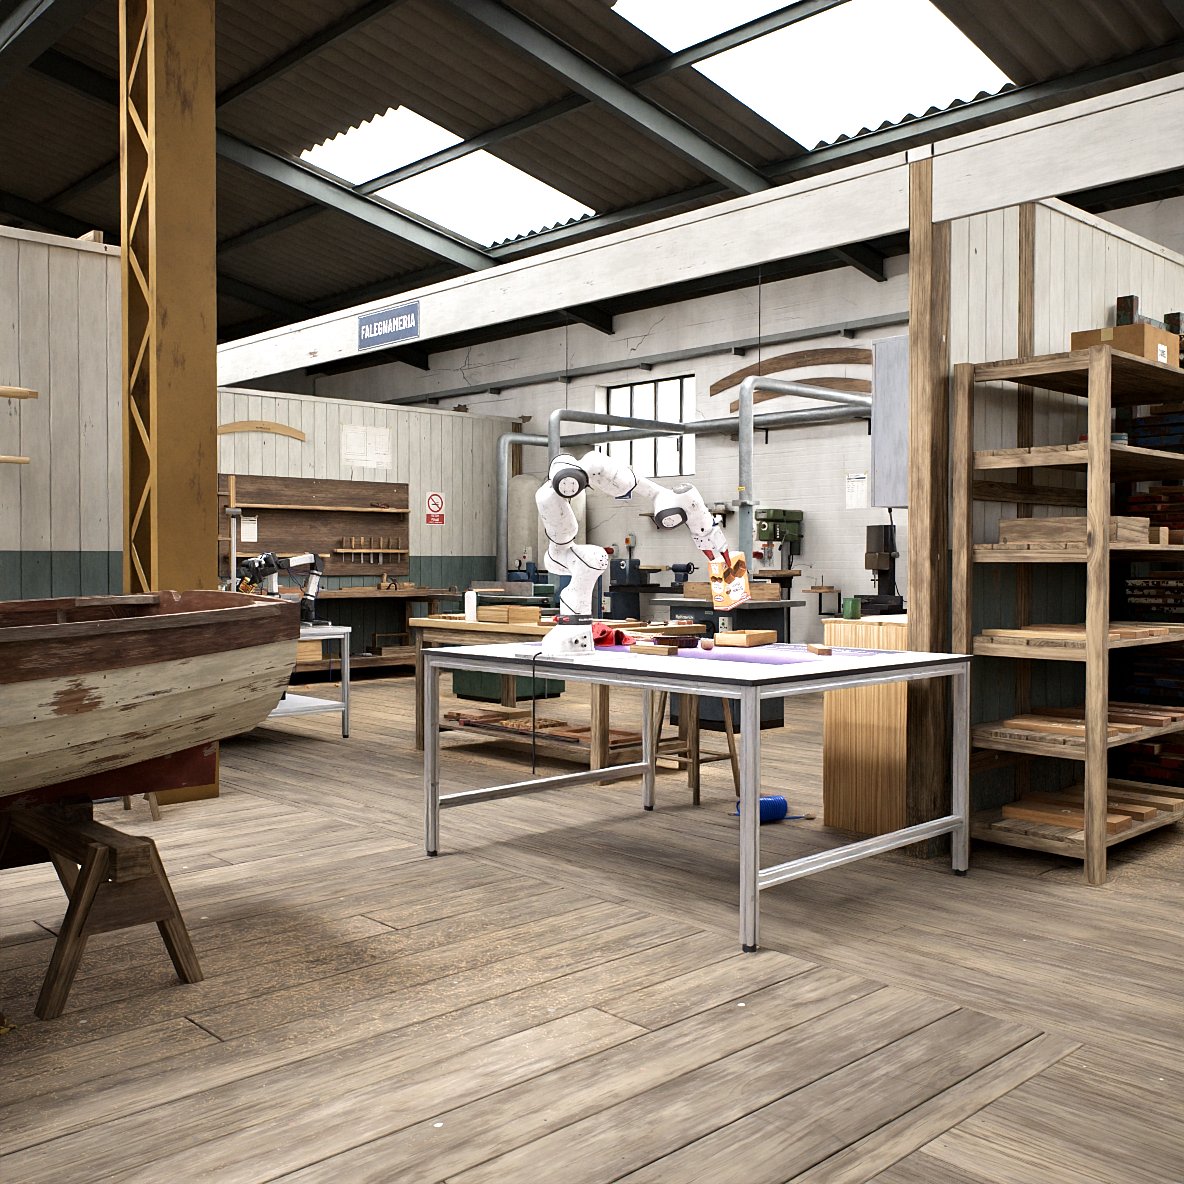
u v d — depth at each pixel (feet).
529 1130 7.961
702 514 13.721
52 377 19.298
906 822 15.407
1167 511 18.074
